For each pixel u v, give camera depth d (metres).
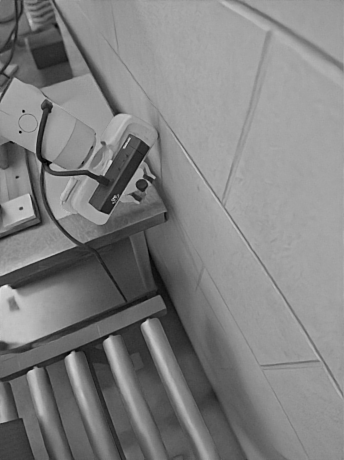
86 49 0.837
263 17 0.151
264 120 0.195
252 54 0.176
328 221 0.173
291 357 0.299
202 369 1.135
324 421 0.269
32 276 1.039
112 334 0.483
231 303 0.438
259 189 0.238
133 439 1.007
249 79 0.191
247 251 0.309
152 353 0.452
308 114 0.154
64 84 0.748
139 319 0.479
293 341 0.281
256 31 0.162
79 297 1.049
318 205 0.177
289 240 0.224
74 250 0.501
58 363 1.154
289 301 0.261
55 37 0.763
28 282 1.066
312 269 0.208
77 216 0.522
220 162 0.288
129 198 0.493
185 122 0.334
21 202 0.506
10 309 1.028
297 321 0.259
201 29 0.218
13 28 0.623
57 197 0.544
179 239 0.620
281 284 0.264
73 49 0.860
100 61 0.693
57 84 0.750
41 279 1.088
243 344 0.459
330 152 0.150
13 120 0.318
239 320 0.432
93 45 0.699
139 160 0.391
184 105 0.316
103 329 0.472
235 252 0.343
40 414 0.399
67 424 1.033
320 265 0.197
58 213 0.525
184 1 0.221
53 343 0.461
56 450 0.373
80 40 0.886
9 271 0.468
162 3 0.258
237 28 0.177
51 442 0.378
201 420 0.400
